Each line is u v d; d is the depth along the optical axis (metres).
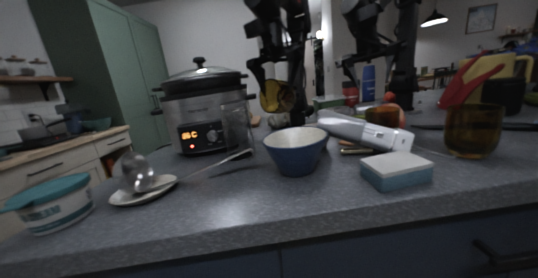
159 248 0.280
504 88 0.515
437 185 0.293
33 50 1.755
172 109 0.566
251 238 0.282
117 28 2.110
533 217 0.318
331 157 0.449
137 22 2.459
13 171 1.138
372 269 0.334
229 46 3.092
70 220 0.341
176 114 0.567
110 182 0.512
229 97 0.585
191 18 2.972
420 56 4.724
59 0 1.755
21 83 1.616
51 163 1.333
